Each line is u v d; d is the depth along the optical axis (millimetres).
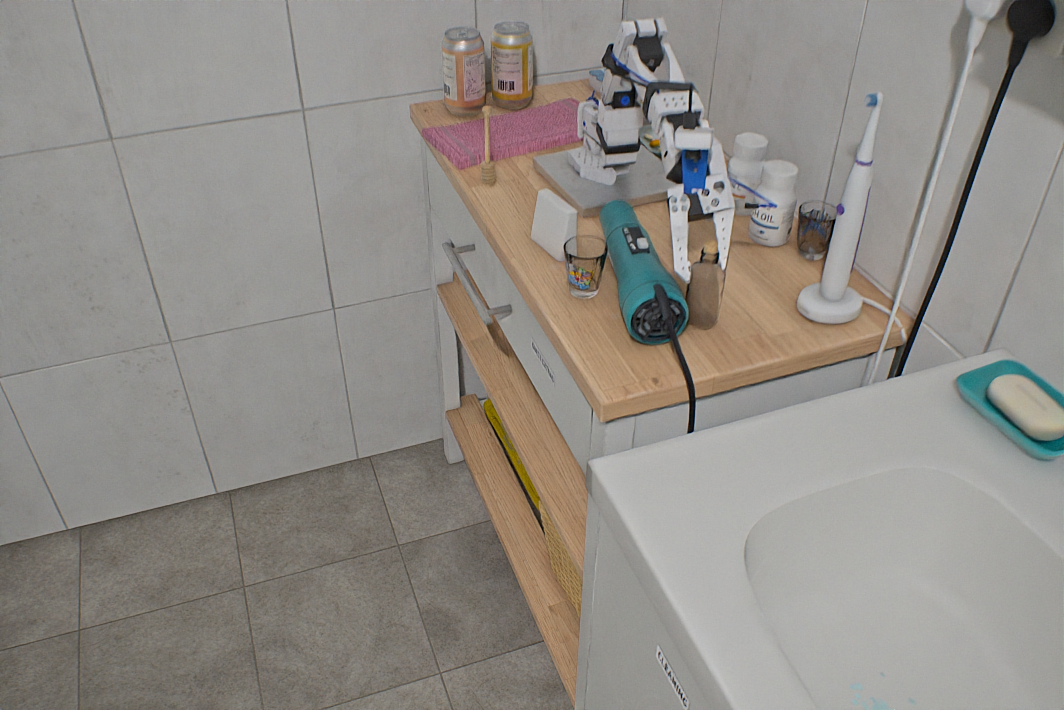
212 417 1777
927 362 1030
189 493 1868
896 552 824
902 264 1036
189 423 1766
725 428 815
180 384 1707
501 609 1672
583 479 1293
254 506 1868
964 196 850
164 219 1507
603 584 868
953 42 890
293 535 1808
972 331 953
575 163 1271
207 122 1439
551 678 1560
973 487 766
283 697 1529
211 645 1608
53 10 1266
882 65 995
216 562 1754
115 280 1540
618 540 754
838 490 770
